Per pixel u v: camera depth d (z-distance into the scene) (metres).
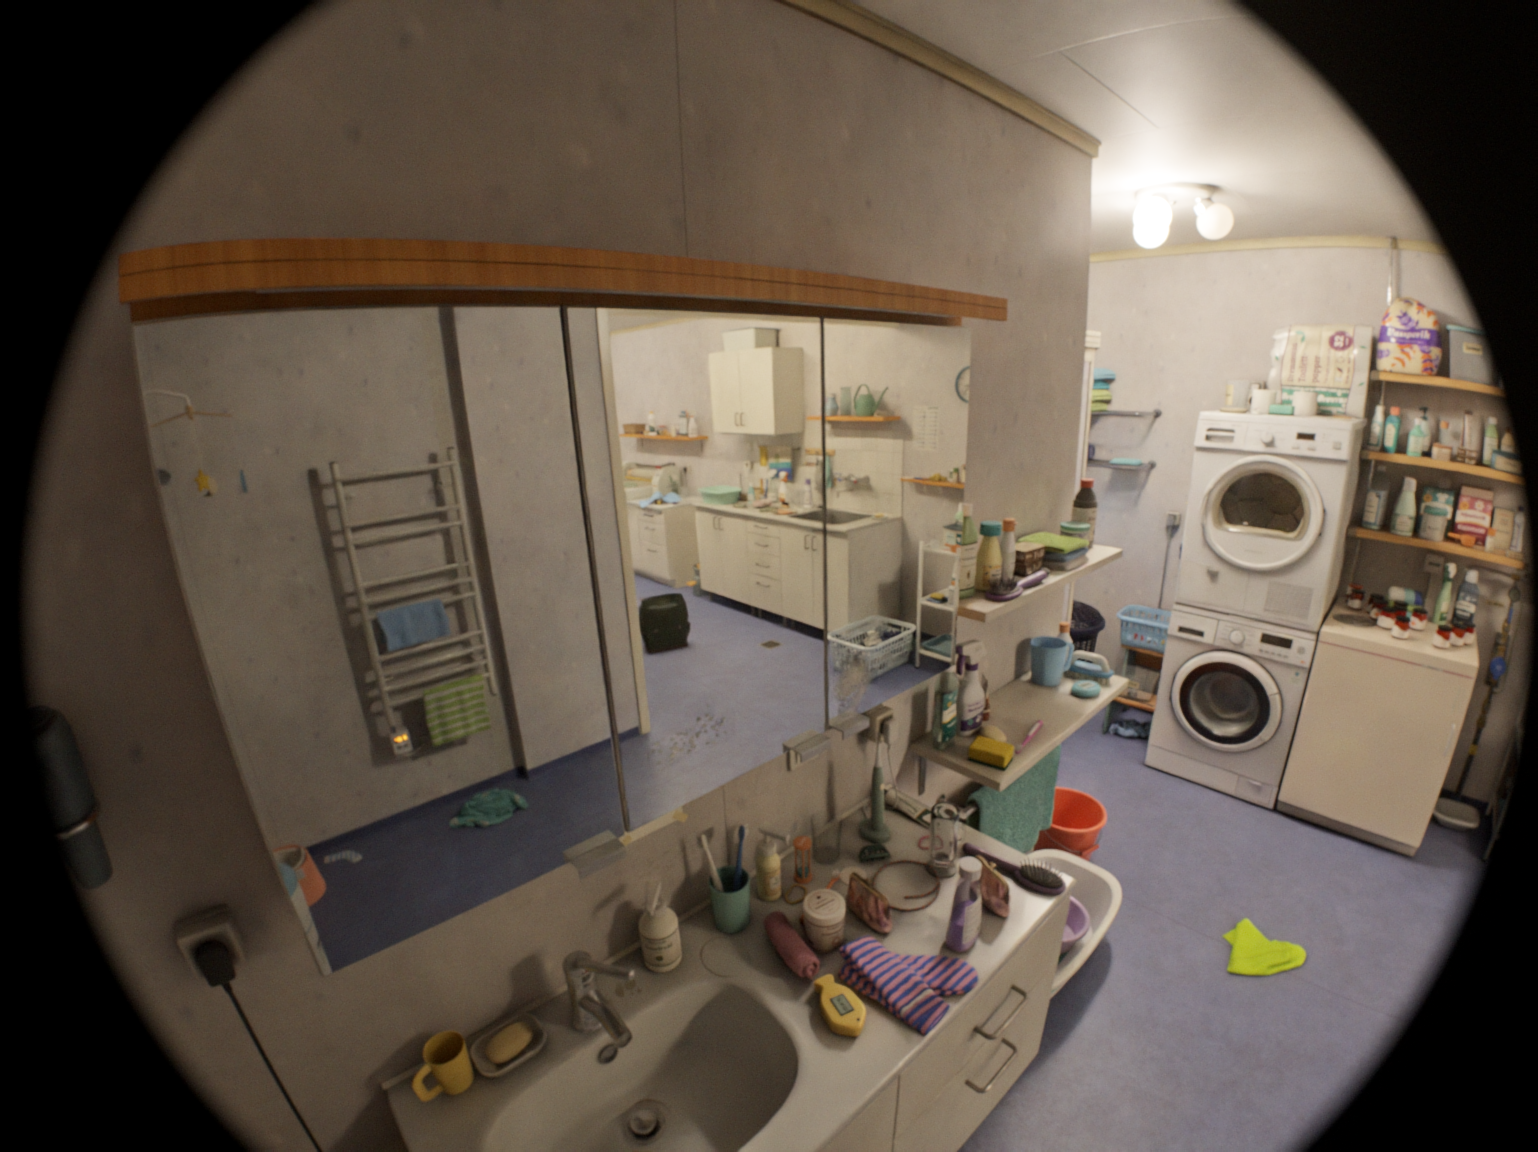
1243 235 2.699
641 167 0.882
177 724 0.654
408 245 0.518
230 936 0.686
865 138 1.143
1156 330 3.208
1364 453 2.474
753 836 1.342
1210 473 2.646
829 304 0.858
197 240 0.572
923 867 1.359
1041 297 1.655
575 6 0.762
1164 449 3.330
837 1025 0.990
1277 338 2.616
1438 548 2.329
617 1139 0.950
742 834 1.211
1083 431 2.296
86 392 0.532
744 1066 1.066
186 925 0.670
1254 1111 1.494
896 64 1.152
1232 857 2.483
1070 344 1.808
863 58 1.097
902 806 1.531
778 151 1.026
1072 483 1.988
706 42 0.896
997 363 1.575
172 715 0.649
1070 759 3.260
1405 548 2.599
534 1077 0.928
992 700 1.869
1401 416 2.494
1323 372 2.512
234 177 0.578
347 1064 0.853
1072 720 1.738
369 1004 0.864
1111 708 3.449
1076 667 1.967
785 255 1.083
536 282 0.598
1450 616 2.499
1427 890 2.120
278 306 0.534
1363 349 2.370
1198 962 2.020
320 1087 0.828
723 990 1.110
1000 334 1.559
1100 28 1.070
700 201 0.956
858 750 1.525
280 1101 0.786
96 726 0.594
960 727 1.676
